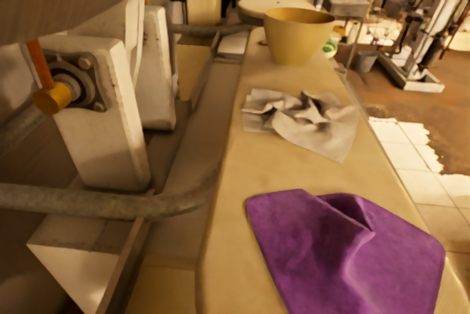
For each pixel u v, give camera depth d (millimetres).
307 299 268
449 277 295
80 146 567
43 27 113
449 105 2699
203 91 1027
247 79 662
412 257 308
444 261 307
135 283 456
